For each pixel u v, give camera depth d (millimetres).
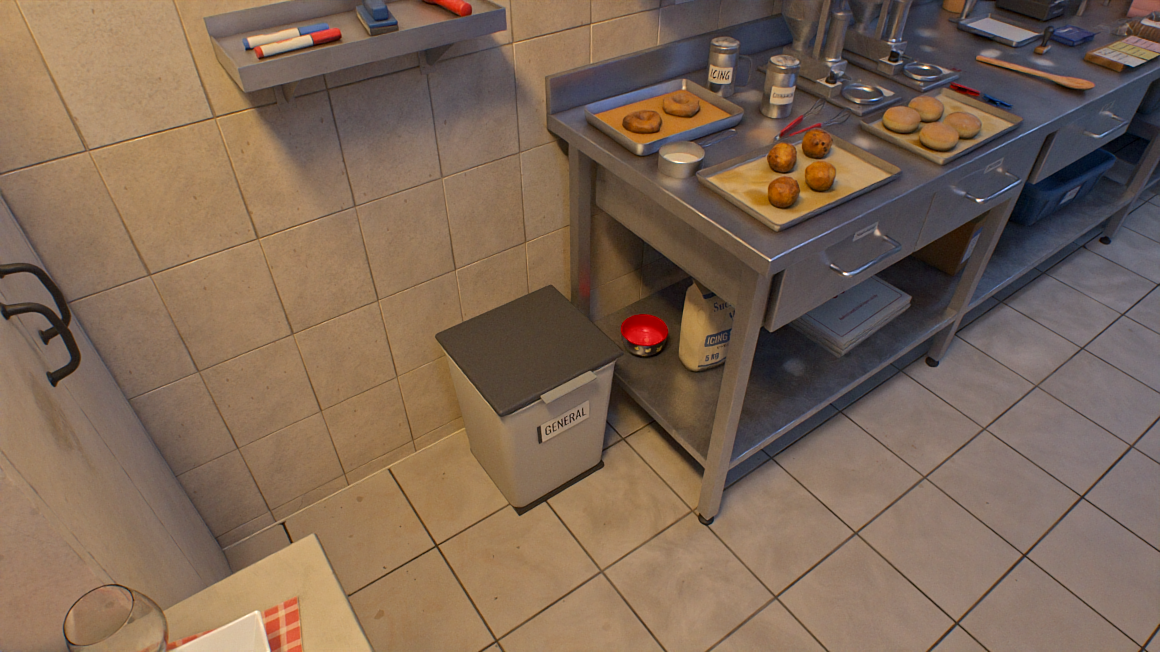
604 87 1656
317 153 1358
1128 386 2225
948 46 1959
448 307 1781
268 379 1577
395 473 1961
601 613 1666
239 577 764
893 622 1651
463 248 1704
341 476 1888
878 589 1714
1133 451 2030
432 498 1901
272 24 1180
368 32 1158
